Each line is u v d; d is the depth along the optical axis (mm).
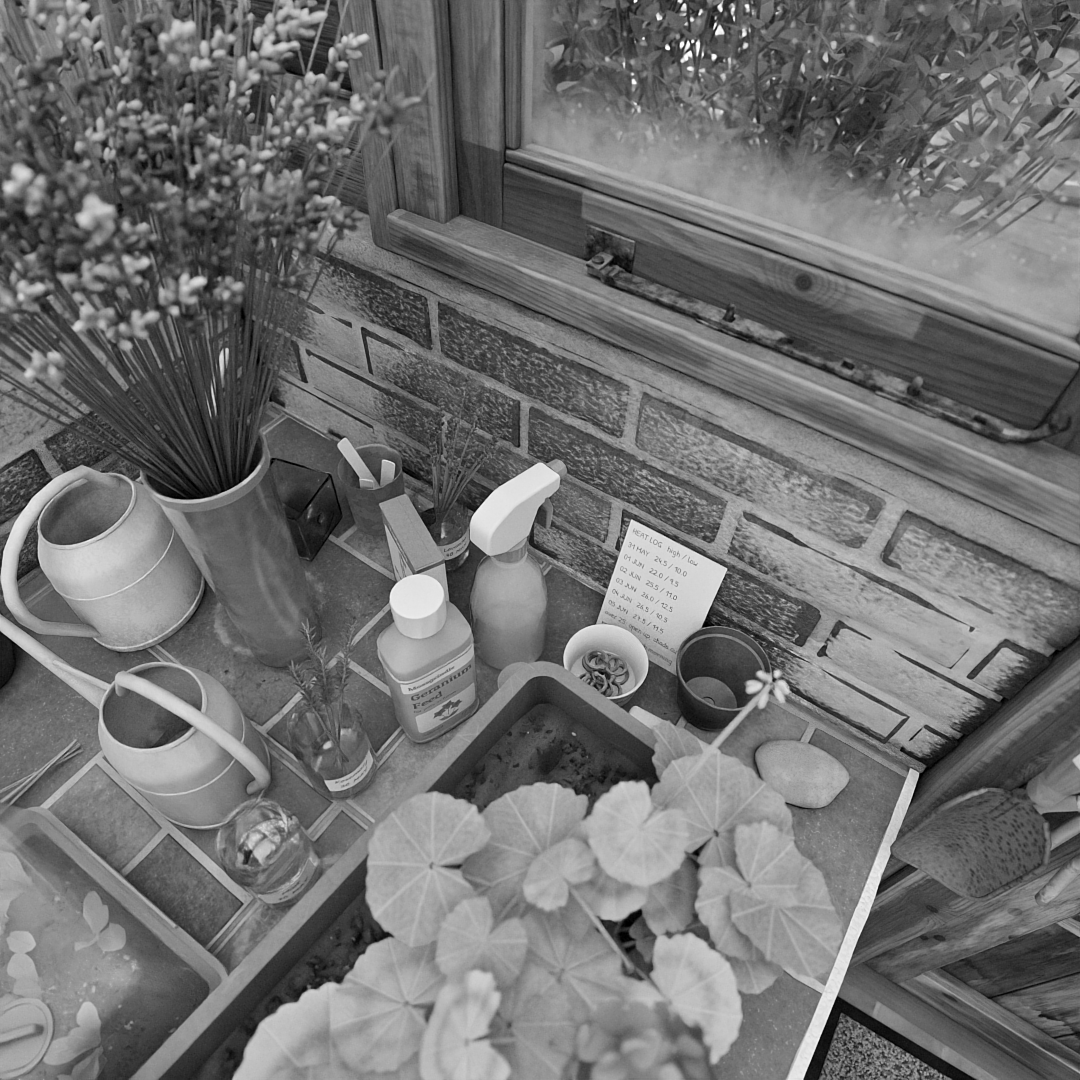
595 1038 269
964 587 544
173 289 336
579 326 577
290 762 704
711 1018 366
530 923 382
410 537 702
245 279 862
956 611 569
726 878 399
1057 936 827
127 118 388
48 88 420
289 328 875
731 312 515
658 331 536
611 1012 276
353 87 579
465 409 773
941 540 530
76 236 304
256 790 616
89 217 252
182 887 625
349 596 827
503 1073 302
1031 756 576
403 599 580
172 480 567
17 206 343
